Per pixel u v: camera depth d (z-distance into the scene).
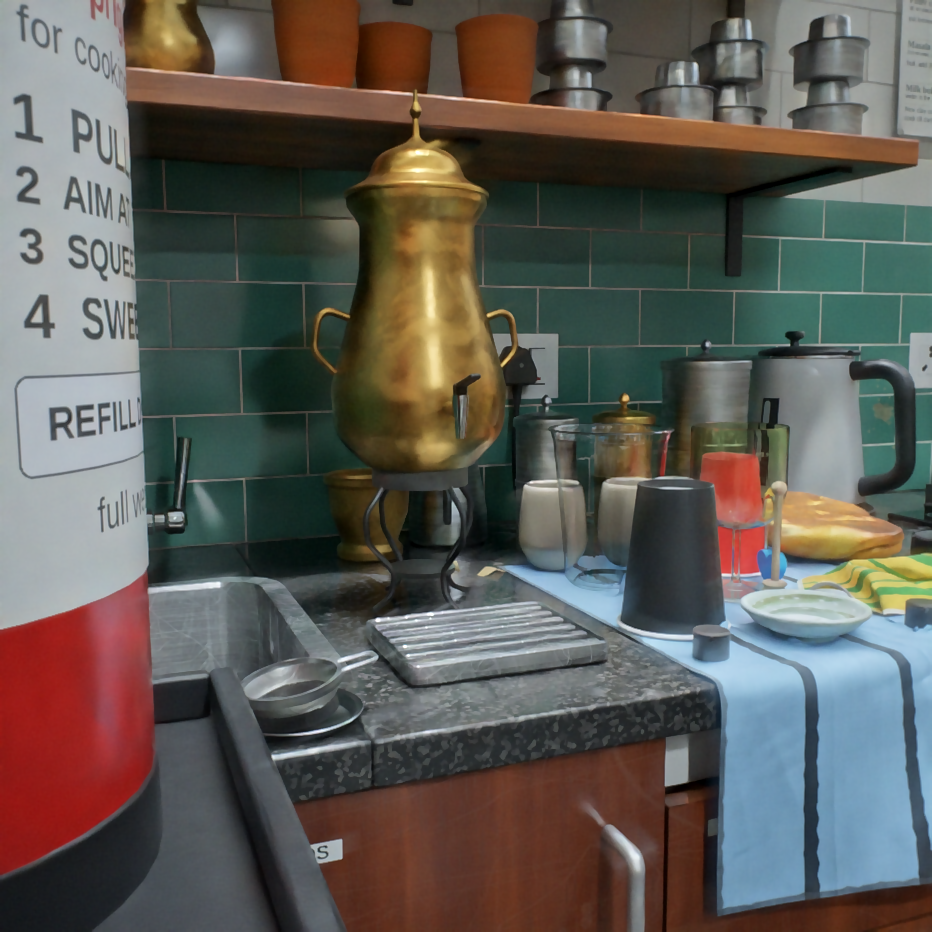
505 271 1.204
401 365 0.756
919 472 1.487
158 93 0.814
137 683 0.298
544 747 0.593
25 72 0.241
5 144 0.237
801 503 1.035
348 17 0.902
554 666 0.671
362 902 0.571
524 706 0.603
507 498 1.239
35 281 0.247
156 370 1.067
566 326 1.242
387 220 0.767
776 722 0.648
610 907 0.636
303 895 0.255
